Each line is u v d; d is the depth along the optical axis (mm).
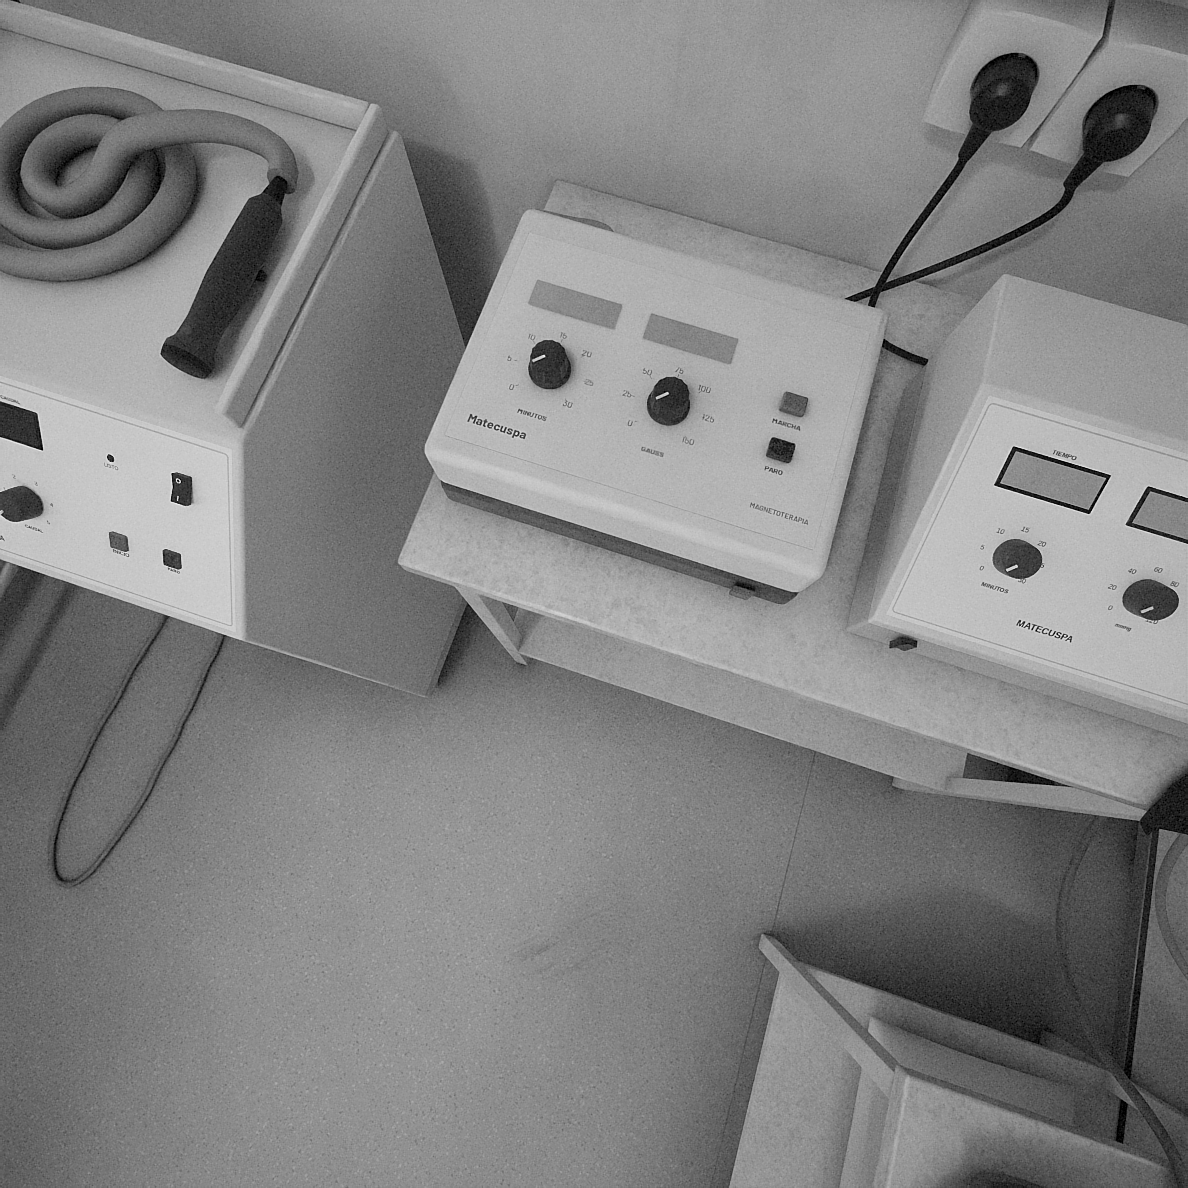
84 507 541
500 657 1376
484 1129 1178
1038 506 472
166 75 561
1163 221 544
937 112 481
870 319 533
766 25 500
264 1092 1185
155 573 557
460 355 855
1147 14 415
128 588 571
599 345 522
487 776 1320
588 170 677
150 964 1229
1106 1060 740
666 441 504
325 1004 1219
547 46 569
